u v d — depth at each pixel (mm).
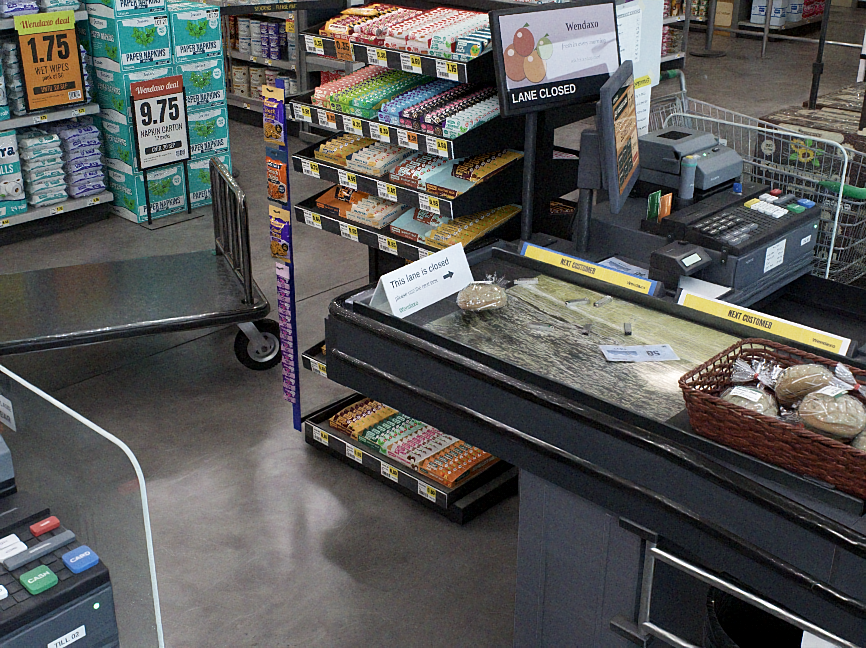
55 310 3784
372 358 2300
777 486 1750
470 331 2283
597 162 2595
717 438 1868
